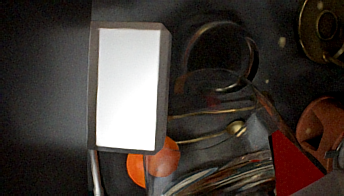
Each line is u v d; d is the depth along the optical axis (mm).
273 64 402
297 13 375
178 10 346
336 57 411
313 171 73
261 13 369
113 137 54
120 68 52
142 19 341
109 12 330
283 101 431
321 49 406
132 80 52
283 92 425
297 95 433
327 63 424
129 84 52
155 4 337
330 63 426
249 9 363
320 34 395
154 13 341
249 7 362
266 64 400
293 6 374
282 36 388
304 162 79
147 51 51
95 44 52
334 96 446
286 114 442
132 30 51
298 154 84
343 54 426
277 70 408
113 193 429
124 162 412
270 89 417
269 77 409
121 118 53
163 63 52
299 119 447
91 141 54
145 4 335
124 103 53
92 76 52
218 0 351
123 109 53
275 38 387
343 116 386
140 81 52
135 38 51
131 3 331
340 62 375
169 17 347
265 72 404
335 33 395
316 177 71
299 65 413
